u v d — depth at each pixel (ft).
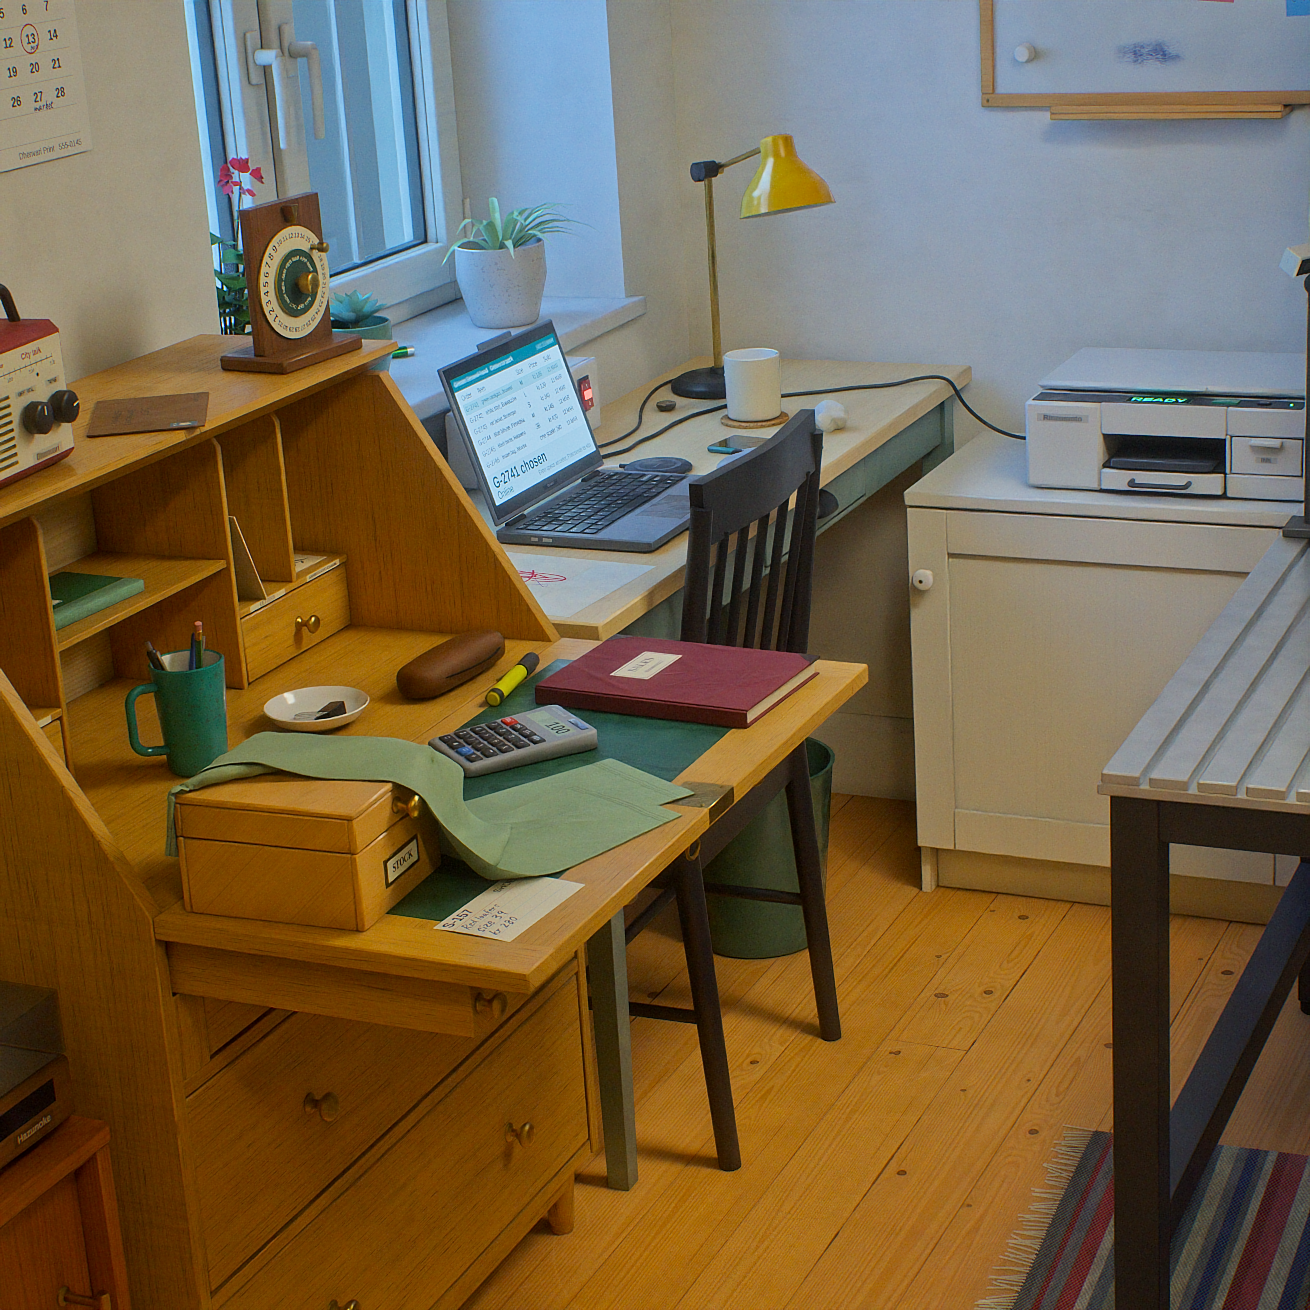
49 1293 7.662
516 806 8.221
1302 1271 9.927
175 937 7.570
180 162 10.023
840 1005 12.287
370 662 9.684
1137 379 12.526
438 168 13.462
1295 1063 11.492
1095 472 12.466
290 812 7.367
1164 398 12.343
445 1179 9.349
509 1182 9.808
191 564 9.299
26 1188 7.376
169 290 10.022
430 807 7.512
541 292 13.097
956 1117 11.216
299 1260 8.490
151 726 9.160
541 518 11.152
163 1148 7.840
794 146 12.492
